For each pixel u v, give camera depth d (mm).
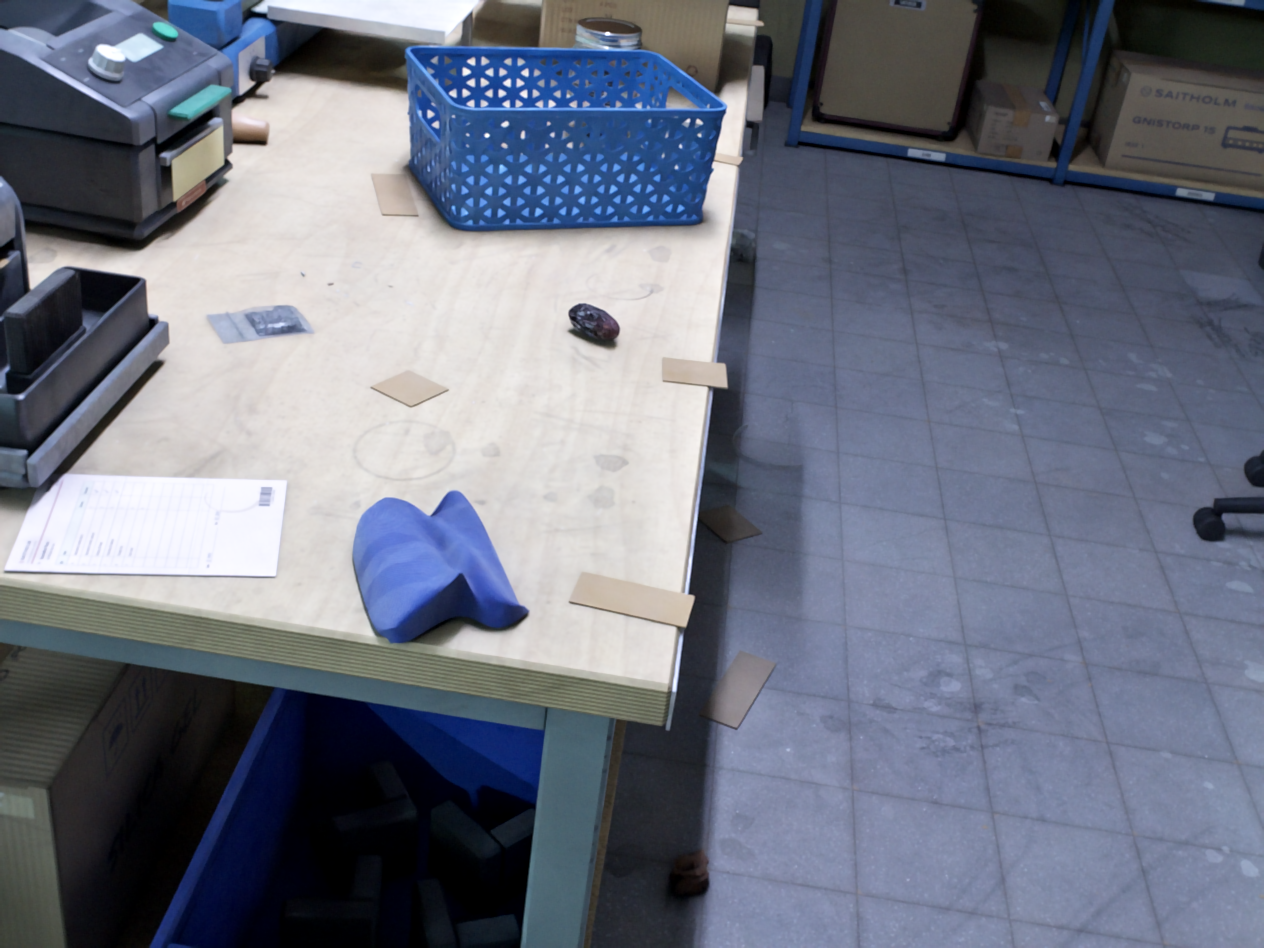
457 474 953
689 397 1087
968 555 2628
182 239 1231
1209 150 4548
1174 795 2121
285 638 799
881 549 2612
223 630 801
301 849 1464
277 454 948
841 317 3501
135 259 1185
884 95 4585
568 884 911
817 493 2758
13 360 894
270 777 1351
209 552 843
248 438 961
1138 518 2819
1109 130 4599
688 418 1058
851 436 2975
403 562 810
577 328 1153
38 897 1197
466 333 1138
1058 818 2049
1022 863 1963
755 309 3482
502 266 1262
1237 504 2744
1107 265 4034
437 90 1300
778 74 5031
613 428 1032
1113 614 2516
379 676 805
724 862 1900
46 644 866
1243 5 4290
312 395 1022
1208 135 4525
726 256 1349
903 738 2161
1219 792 2138
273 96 1598
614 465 987
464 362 1094
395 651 795
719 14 1770
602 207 1358
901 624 2416
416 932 1333
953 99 4564
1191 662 2419
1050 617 2486
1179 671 2392
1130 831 2043
